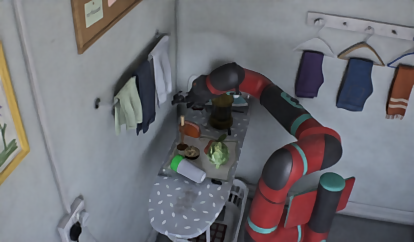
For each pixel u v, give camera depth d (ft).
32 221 3.787
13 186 3.413
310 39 6.877
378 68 7.006
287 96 4.355
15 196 3.460
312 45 7.102
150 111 5.998
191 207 5.525
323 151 3.677
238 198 9.015
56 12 3.660
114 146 5.600
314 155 3.637
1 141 3.143
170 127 8.371
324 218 4.173
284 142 8.451
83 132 4.616
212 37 7.520
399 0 6.247
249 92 4.729
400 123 7.494
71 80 4.160
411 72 6.675
